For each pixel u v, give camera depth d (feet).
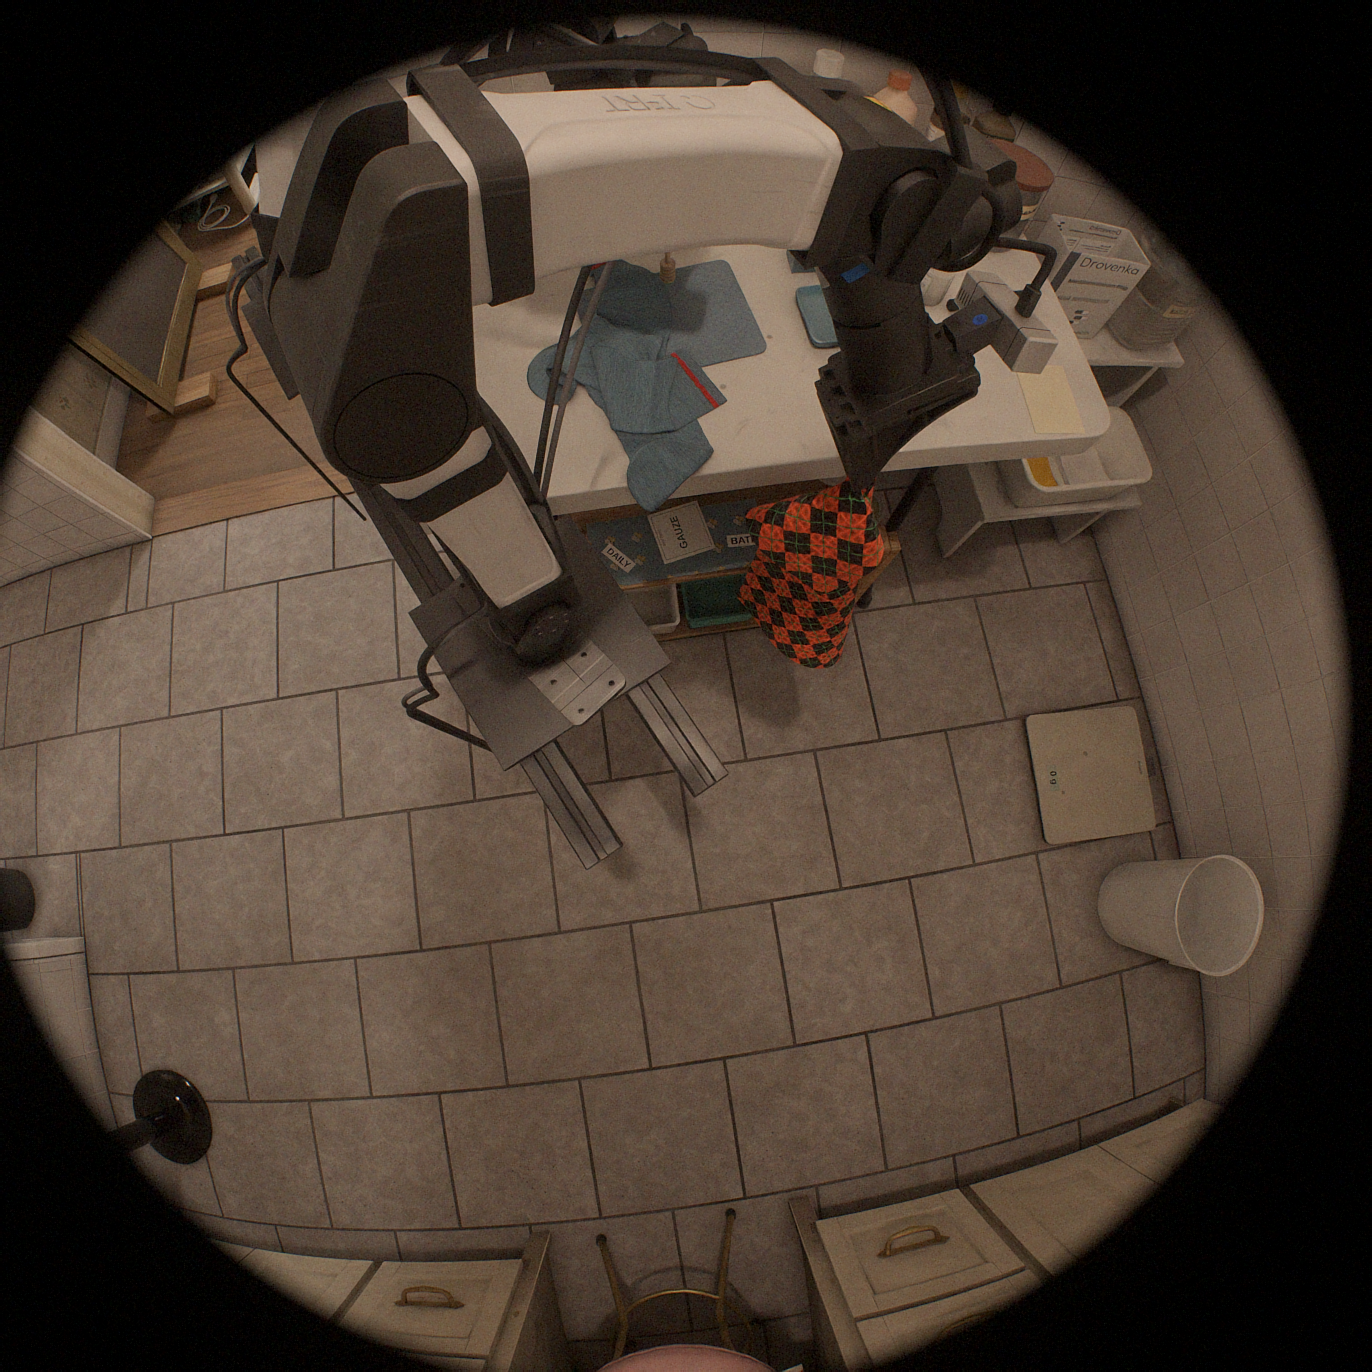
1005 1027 4.069
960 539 4.446
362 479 0.780
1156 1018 4.037
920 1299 2.570
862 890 4.279
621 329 2.370
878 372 1.214
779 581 2.277
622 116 0.599
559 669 1.923
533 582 1.416
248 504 4.941
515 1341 2.718
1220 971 3.304
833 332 2.368
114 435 5.056
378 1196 3.891
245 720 4.586
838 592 2.122
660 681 1.965
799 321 2.392
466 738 2.516
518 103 0.572
